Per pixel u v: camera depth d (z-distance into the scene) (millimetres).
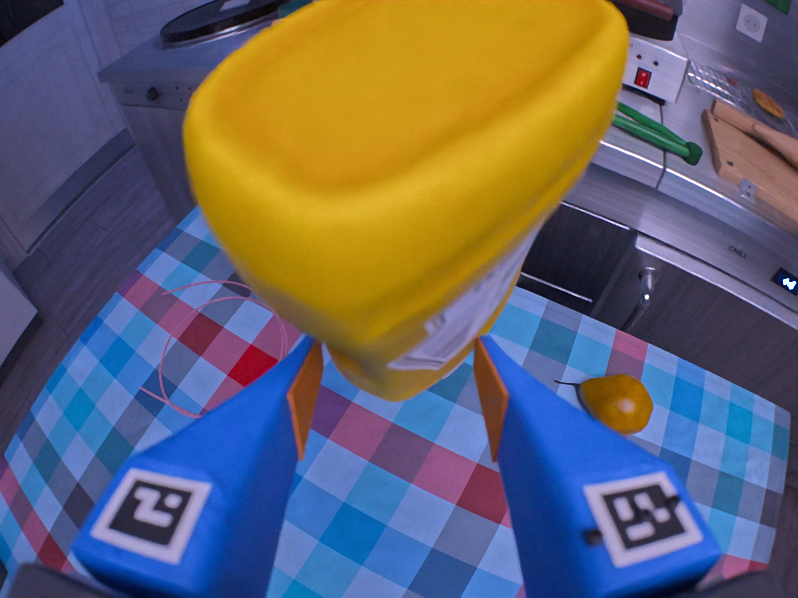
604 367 438
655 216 524
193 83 769
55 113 1599
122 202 1882
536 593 56
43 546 306
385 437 408
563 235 650
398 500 370
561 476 59
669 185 451
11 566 274
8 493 338
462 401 427
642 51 479
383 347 54
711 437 370
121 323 500
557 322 476
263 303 506
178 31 815
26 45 1177
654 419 395
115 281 1555
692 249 522
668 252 540
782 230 377
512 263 85
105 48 1648
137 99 910
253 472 65
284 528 354
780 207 393
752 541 282
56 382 445
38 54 1289
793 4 408
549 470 62
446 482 378
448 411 421
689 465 357
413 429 412
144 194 1897
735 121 484
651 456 60
